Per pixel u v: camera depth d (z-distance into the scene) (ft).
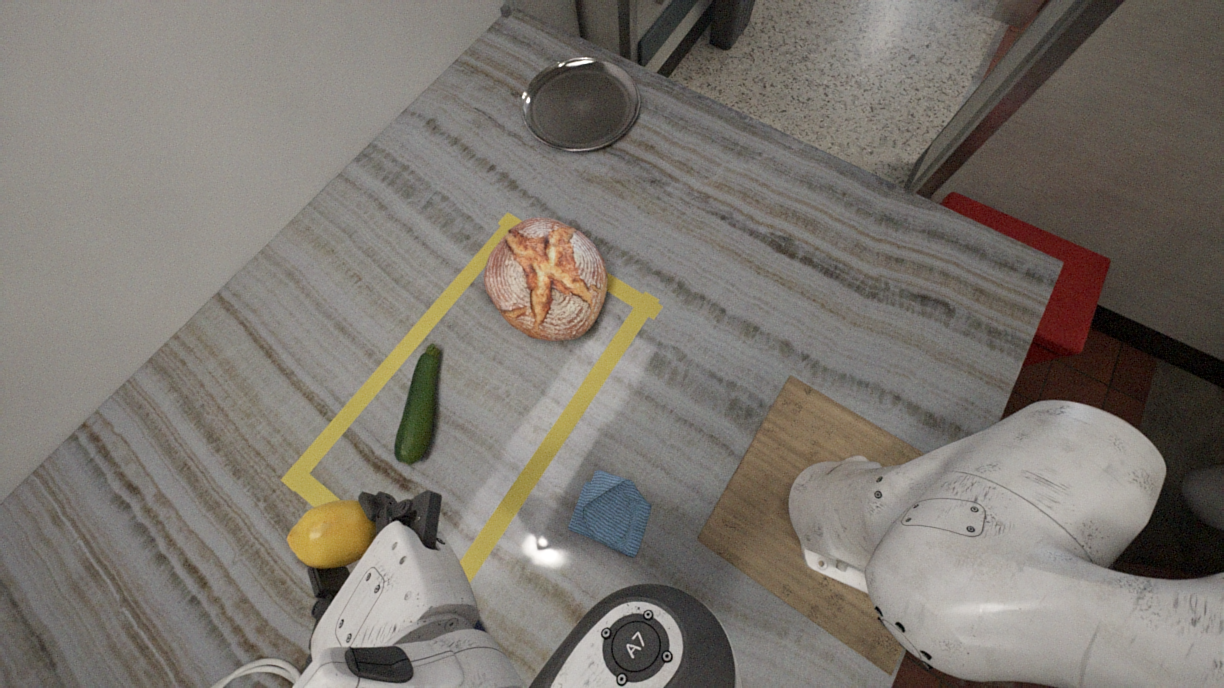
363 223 2.907
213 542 2.302
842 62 7.099
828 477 2.031
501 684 0.762
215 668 2.119
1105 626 0.853
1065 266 4.415
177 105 2.160
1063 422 1.152
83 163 1.996
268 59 2.371
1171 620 0.802
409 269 2.786
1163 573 4.167
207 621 2.185
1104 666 0.855
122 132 2.049
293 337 2.661
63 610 2.221
